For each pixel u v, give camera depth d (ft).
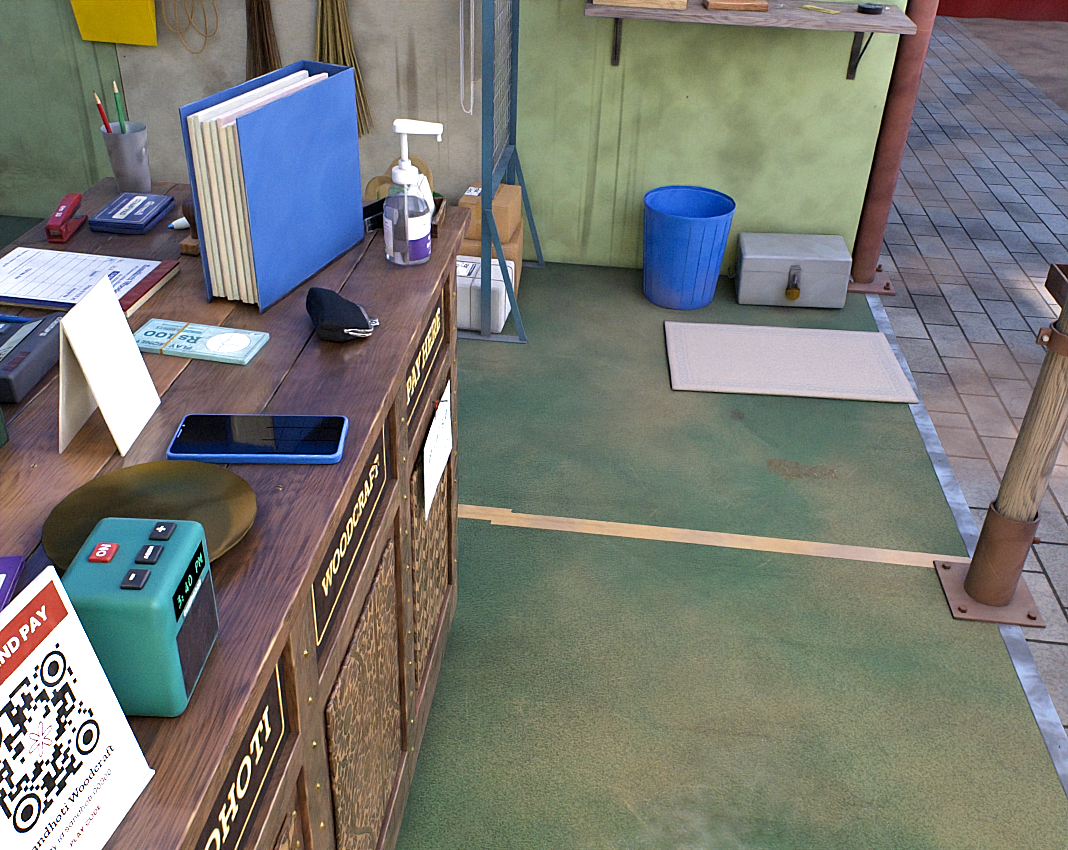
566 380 9.498
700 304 10.894
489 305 9.970
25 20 10.986
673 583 7.147
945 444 8.841
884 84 10.506
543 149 11.148
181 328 3.940
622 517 7.758
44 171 11.830
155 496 3.069
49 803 1.979
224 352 3.800
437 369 5.151
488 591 6.990
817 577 7.279
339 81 4.326
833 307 10.969
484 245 9.657
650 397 9.300
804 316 10.867
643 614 6.868
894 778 5.846
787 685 6.397
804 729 6.110
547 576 7.147
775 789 5.740
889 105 10.620
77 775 2.049
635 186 11.262
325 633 3.497
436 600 5.738
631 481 8.164
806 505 8.001
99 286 3.241
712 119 10.827
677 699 6.254
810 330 10.512
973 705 6.340
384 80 10.937
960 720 6.233
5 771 1.881
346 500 3.193
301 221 4.261
